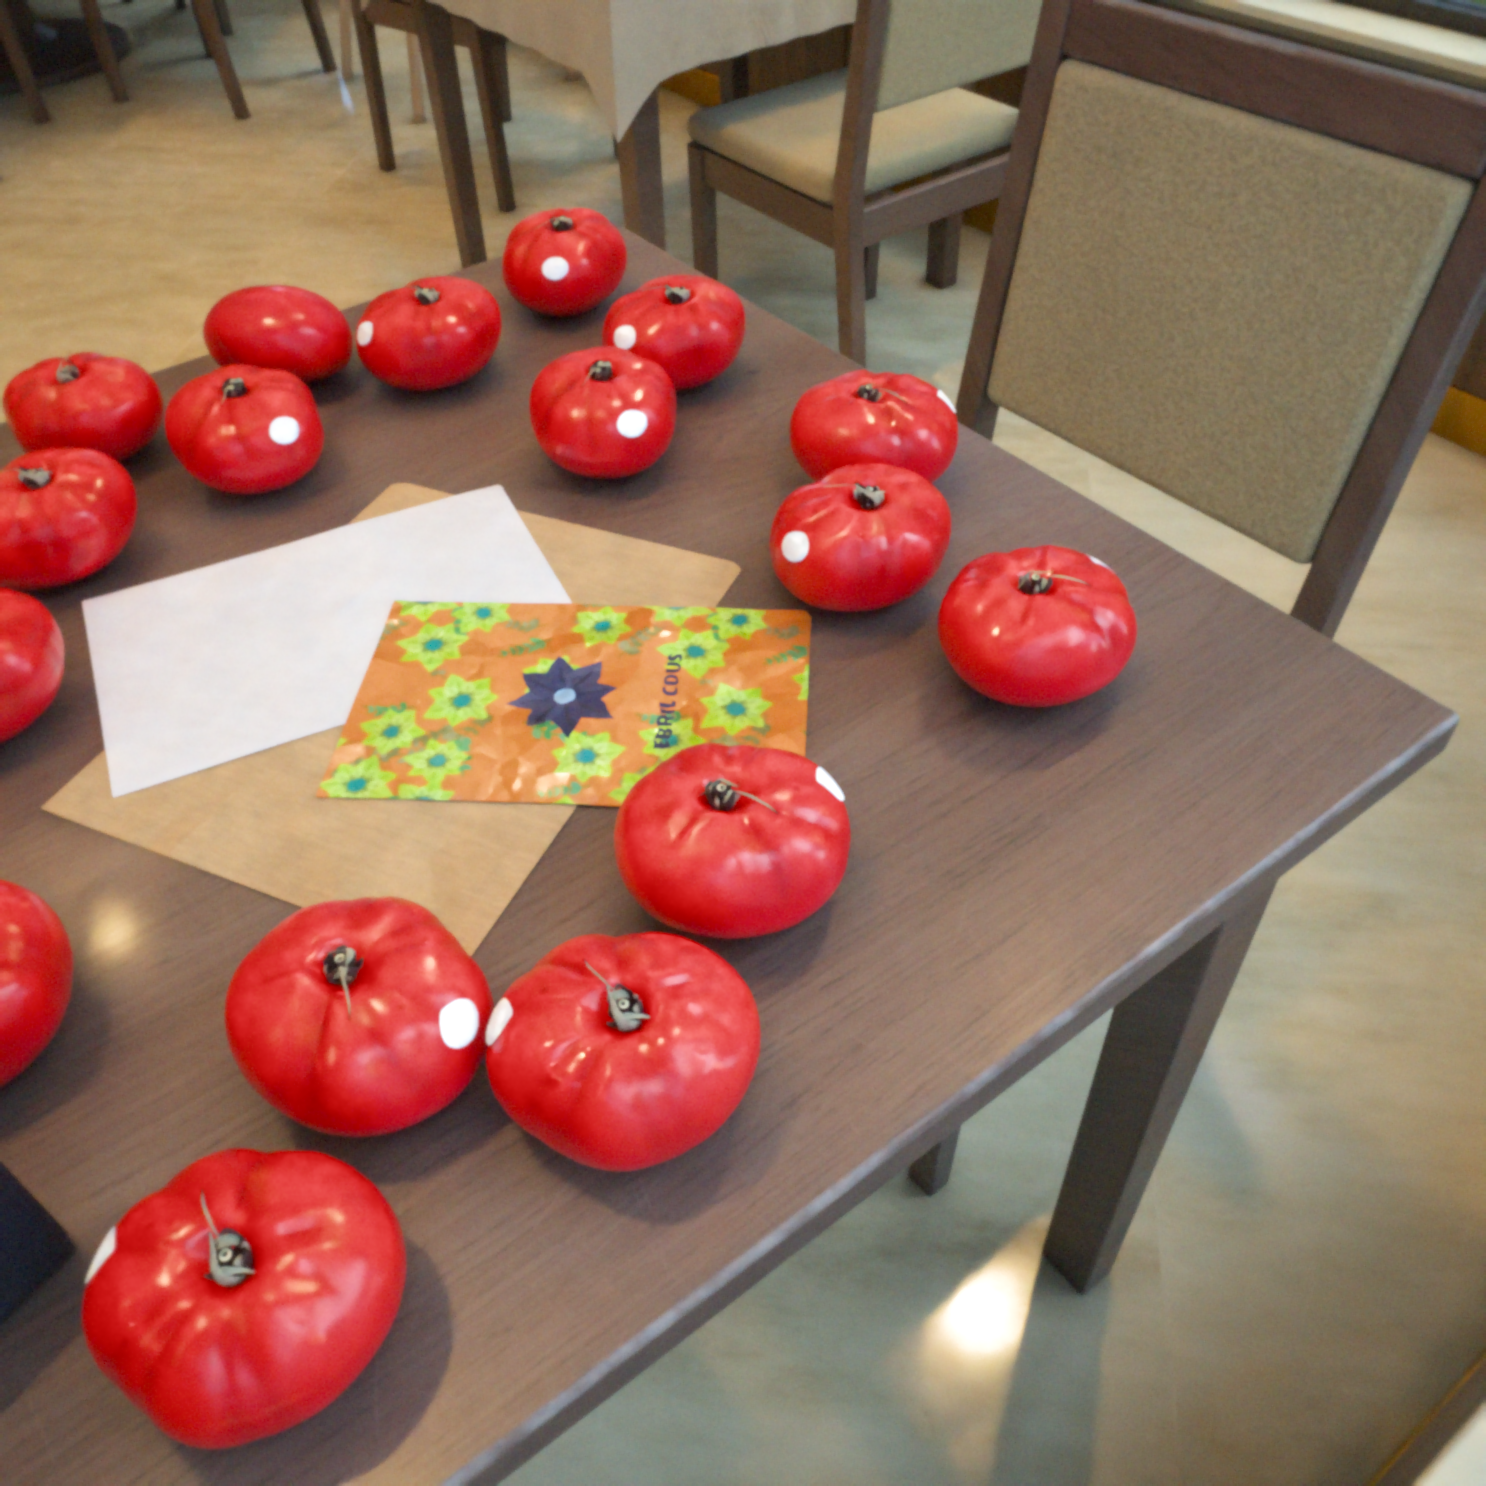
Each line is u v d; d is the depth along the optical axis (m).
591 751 0.684
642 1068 0.478
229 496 0.874
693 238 2.320
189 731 0.706
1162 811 0.643
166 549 0.833
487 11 2.117
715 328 0.904
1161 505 2.100
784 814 0.566
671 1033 0.484
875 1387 1.156
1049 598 0.657
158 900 0.625
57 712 0.725
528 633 0.753
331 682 0.731
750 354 0.987
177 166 3.310
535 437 0.913
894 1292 1.216
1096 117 1.071
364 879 0.629
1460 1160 1.288
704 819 0.558
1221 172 1.004
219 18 4.056
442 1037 0.501
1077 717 0.693
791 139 2.067
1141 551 0.794
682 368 0.909
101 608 0.789
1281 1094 1.346
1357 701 0.694
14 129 3.548
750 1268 0.494
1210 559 1.994
